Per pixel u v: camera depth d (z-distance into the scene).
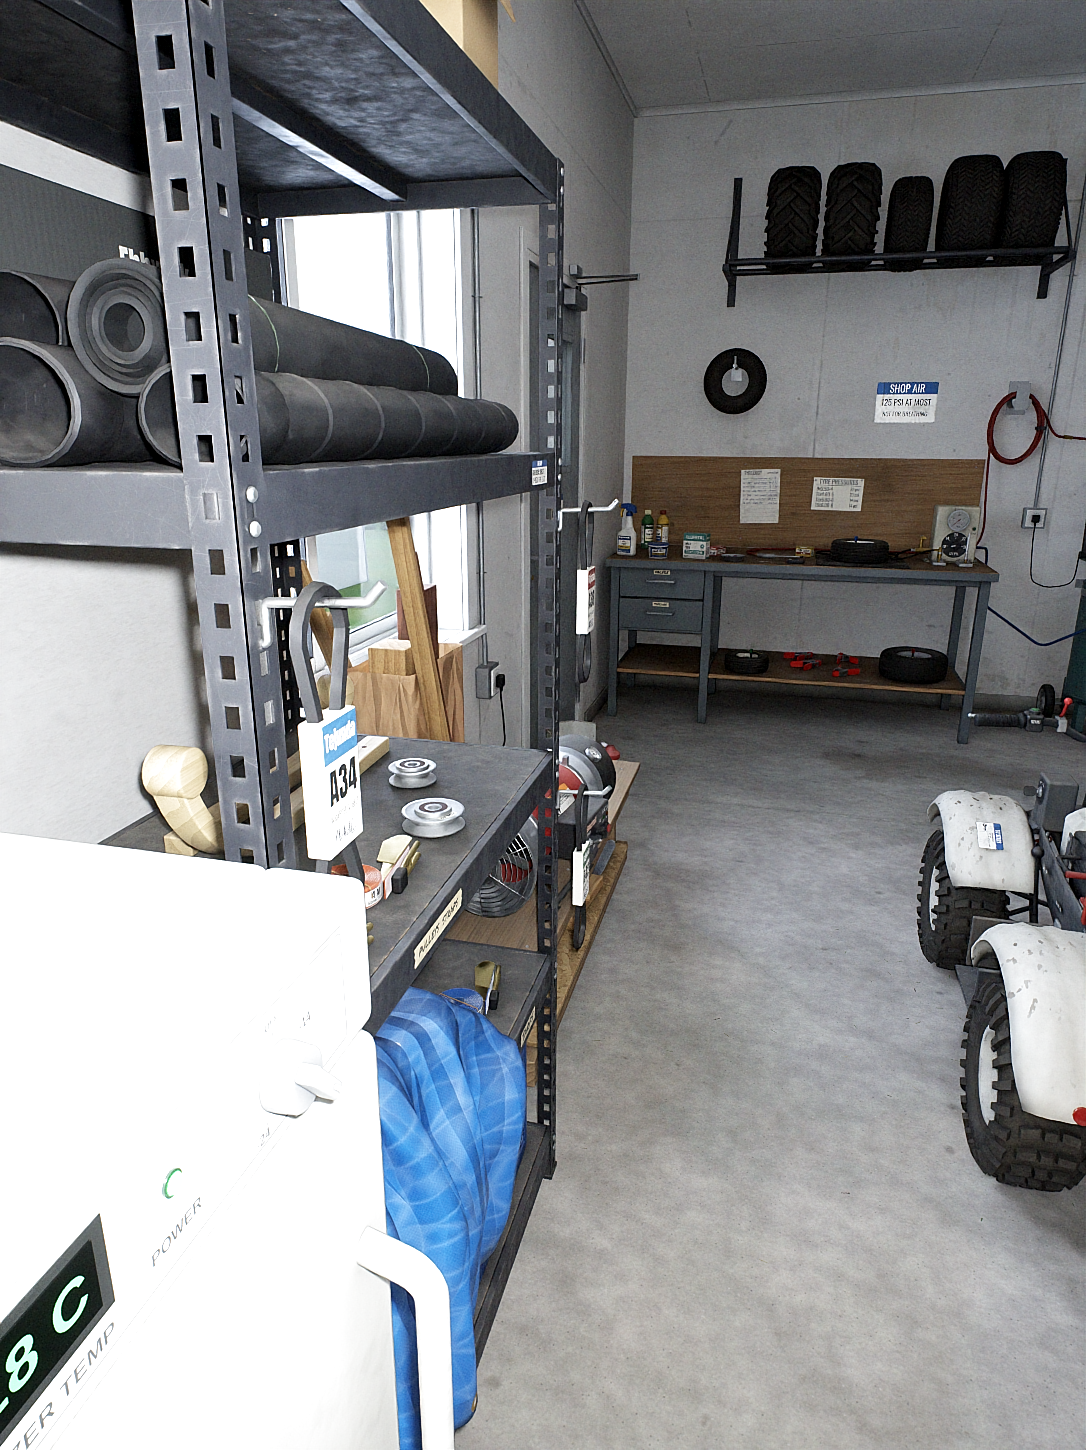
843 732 4.735
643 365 5.086
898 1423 1.419
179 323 0.602
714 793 3.917
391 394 0.950
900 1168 1.914
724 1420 1.422
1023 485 4.794
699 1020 2.394
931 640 5.127
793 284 4.790
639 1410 1.435
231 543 0.639
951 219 4.136
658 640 5.511
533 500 3.499
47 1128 0.357
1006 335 4.620
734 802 3.822
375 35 0.891
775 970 2.621
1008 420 4.725
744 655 4.901
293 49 0.925
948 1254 1.713
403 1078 1.131
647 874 3.190
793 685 5.377
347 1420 0.590
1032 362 4.626
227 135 0.589
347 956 0.545
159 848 1.249
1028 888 2.321
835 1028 2.365
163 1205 0.387
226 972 0.461
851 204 4.201
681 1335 1.556
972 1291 1.639
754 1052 2.271
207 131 0.570
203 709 1.579
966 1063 2.036
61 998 0.440
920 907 2.771
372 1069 0.585
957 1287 1.646
